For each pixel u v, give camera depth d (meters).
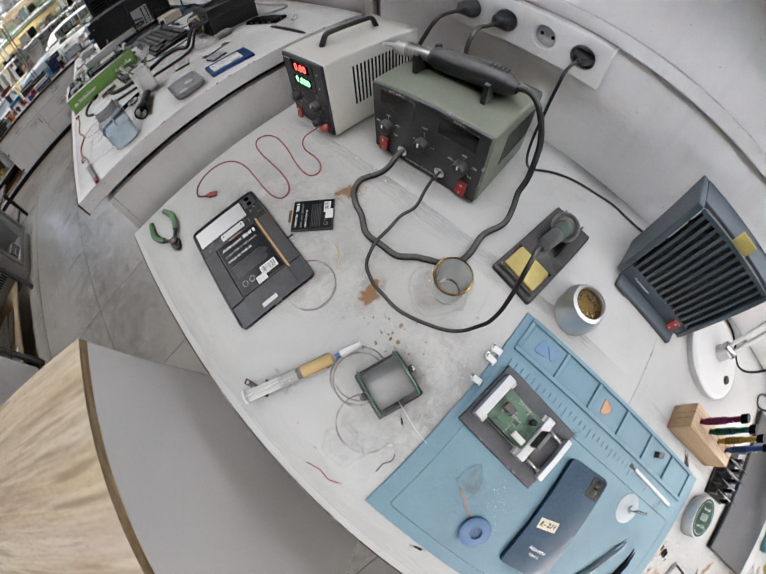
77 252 1.343
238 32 0.548
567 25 0.275
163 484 0.280
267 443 0.320
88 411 0.220
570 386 0.338
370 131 0.503
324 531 0.638
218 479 0.404
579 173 0.473
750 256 0.195
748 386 0.308
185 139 0.483
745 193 0.236
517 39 0.347
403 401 0.334
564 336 0.365
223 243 0.417
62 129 1.912
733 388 0.312
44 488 0.167
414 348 0.364
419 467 0.309
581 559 0.247
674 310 0.327
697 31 0.158
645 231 0.363
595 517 0.269
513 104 0.343
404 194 0.448
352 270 0.402
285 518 0.520
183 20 0.696
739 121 0.187
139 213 0.495
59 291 1.239
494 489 0.296
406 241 0.418
